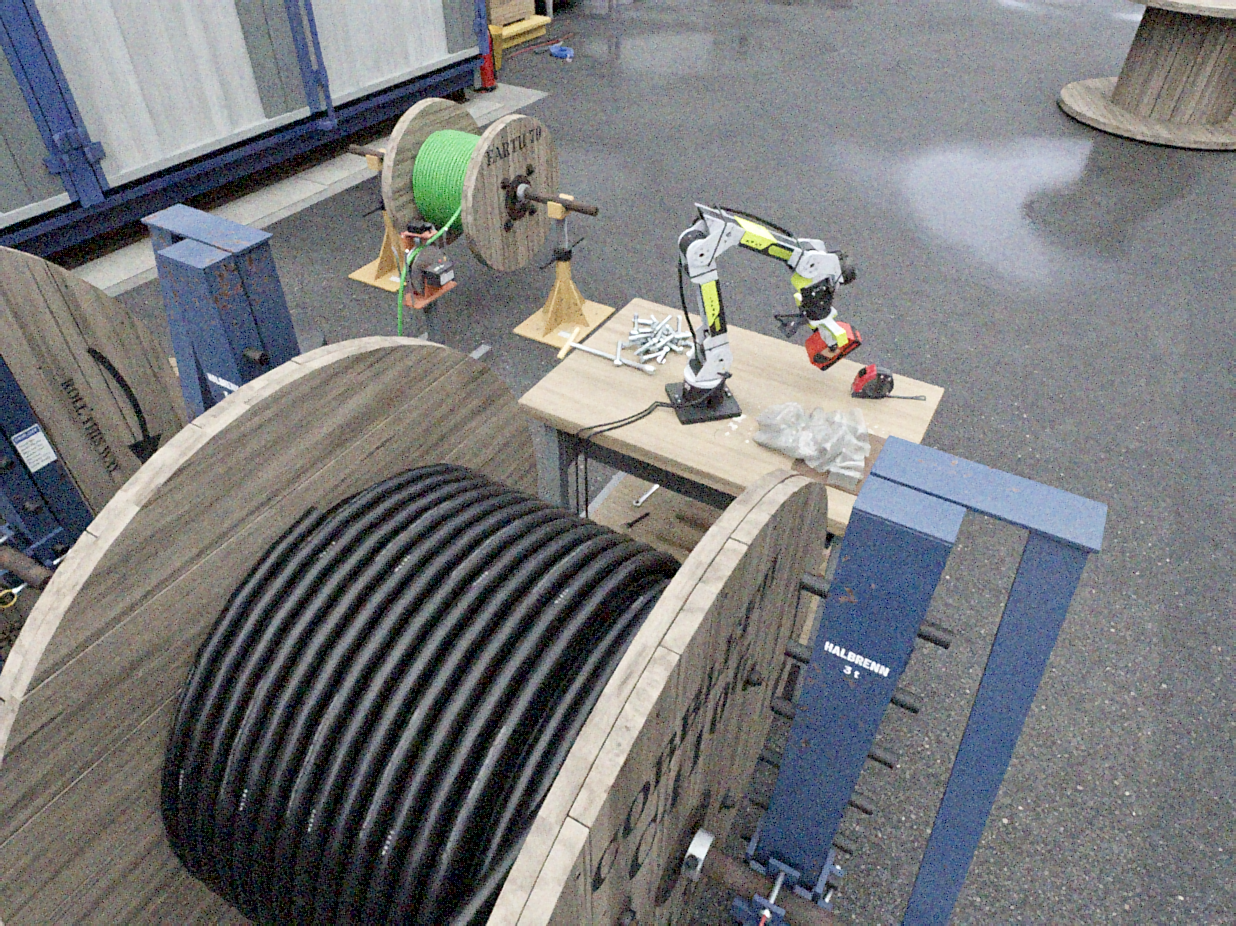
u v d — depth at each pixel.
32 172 3.336
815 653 0.864
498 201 3.106
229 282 1.092
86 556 0.927
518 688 0.990
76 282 1.761
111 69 3.503
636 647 0.769
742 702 1.231
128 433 1.989
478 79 5.635
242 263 1.106
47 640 0.901
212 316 1.102
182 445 0.997
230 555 1.092
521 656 0.979
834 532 1.593
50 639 0.902
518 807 0.921
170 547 1.002
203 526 1.036
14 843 0.950
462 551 1.115
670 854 1.106
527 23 6.950
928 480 0.751
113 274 3.724
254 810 1.010
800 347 2.040
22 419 1.514
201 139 3.959
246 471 1.067
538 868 0.682
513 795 0.924
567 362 1.976
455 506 1.203
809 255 1.629
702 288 1.617
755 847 1.171
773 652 1.345
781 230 1.657
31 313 1.702
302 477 1.162
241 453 1.050
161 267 1.200
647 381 1.918
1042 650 0.766
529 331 3.377
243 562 1.117
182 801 1.062
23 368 1.725
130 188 3.740
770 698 1.545
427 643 1.000
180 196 4.039
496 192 3.075
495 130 2.967
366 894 0.936
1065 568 0.716
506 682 0.960
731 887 1.139
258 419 1.056
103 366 1.877
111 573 0.941
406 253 2.805
